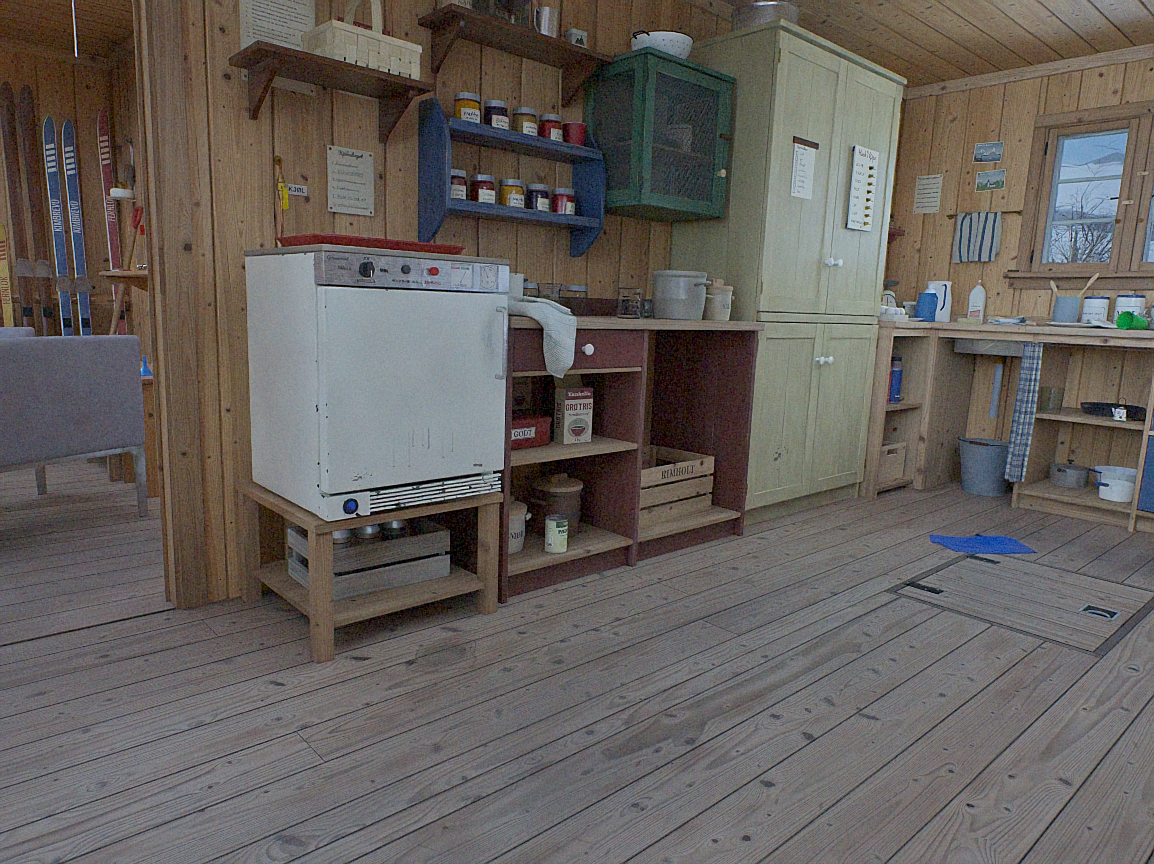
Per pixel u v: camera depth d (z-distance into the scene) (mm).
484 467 2106
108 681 1785
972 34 3594
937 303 3995
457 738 1605
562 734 1634
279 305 1929
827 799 1448
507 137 2513
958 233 4266
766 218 2985
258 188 2179
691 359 3227
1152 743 1684
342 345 1781
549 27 2590
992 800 1463
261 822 1327
